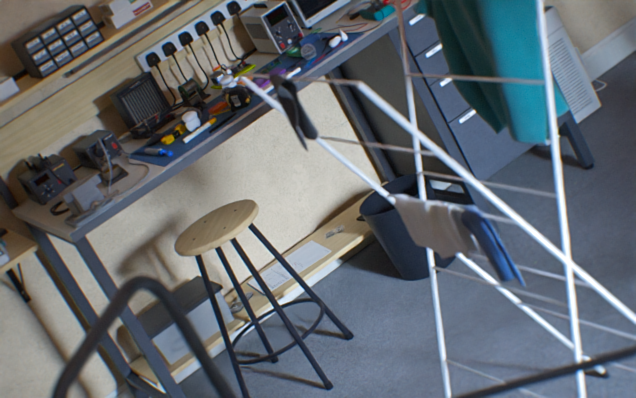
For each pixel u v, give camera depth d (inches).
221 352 217.77
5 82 191.39
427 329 192.14
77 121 203.90
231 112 190.31
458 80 141.47
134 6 198.14
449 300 196.50
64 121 203.09
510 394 167.85
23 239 192.86
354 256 225.53
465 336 185.38
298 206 221.82
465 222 133.68
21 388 205.99
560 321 177.09
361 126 221.07
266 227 219.87
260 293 209.80
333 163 223.64
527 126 134.93
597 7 241.83
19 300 204.56
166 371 186.30
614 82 237.04
